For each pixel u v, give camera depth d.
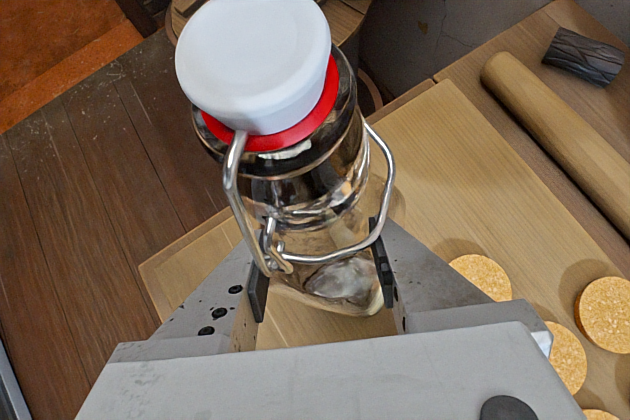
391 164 0.109
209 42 0.058
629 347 0.254
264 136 0.064
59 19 1.544
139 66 1.402
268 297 0.309
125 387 0.052
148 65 1.397
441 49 0.769
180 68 0.057
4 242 1.253
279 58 0.056
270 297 0.309
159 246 1.174
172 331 0.083
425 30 0.779
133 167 1.272
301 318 0.301
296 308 0.304
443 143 0.329
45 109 1.403
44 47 1.506
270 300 0.308
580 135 0.315
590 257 0.286
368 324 0.293
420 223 0.311
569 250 0.290
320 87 0.061
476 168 0.319
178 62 0.057
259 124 0.058
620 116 0.354
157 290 0.360
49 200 1.278
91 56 1.452
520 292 0.286
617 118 0.353
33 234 1.247
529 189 0.308
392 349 0.052
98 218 1.232
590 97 0.363
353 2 0.607
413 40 0.845
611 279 0.268
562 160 0.329
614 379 0.260
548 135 0.330
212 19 0.060
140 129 1.314
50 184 1.297
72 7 1.555
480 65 0.388
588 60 0.345
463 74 0.388
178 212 1.200
